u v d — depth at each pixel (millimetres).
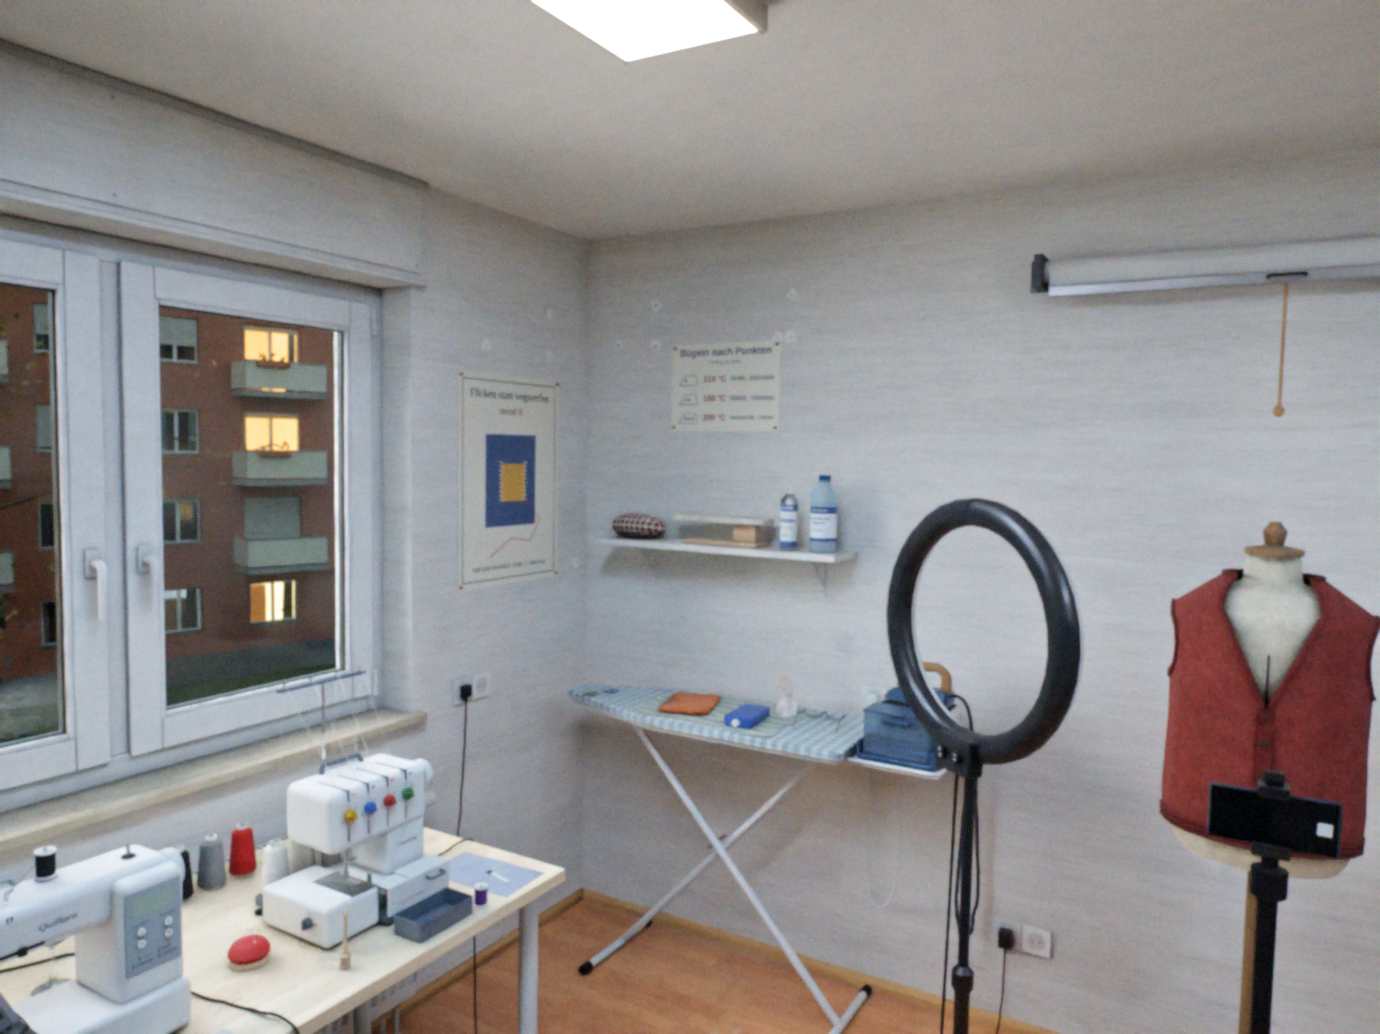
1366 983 2428
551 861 3523
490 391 3122
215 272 2414
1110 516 2679
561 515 3475
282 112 2232
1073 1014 2794
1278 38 1748
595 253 3522
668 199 2941
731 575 3299
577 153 2501
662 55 1763
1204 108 2102
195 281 2352
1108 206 2644
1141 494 2637
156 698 2318
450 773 3051
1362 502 2385
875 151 2440
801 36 1776
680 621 3412
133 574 2256
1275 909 1260
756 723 2896
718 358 3282
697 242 3304
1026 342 2771
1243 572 2127
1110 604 2690
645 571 3477
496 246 3115
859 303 3020
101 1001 1526
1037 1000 2844
